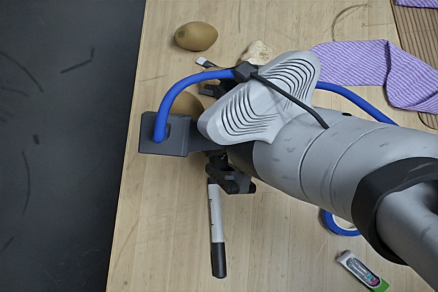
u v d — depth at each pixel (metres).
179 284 0.478
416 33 0.538
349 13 0.550
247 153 0.292
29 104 1.434
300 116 0.266
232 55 0.540
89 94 1.438
